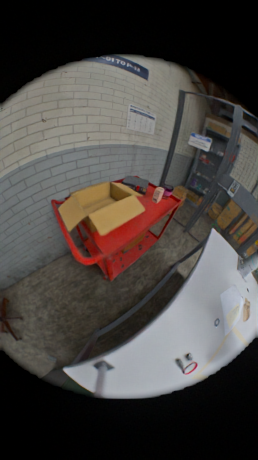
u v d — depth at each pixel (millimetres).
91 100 290
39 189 555
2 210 383
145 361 131
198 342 147
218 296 287
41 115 200
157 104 486
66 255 1222
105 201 734
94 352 462
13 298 598
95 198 692
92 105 330
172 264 1253
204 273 386
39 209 648
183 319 250
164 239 1535
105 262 485
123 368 107
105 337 620
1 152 170
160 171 1407
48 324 576
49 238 894
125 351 171
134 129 664
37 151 371
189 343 159
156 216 679
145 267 1217
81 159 632
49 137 359
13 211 469
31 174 442
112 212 480
